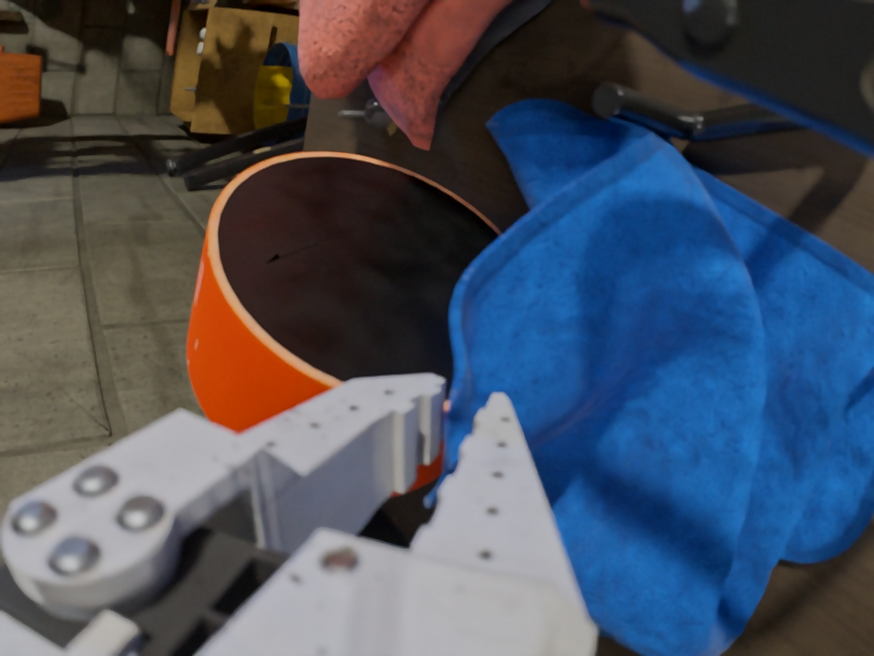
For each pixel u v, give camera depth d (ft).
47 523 0.182
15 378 1.453
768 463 0.402
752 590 0.420
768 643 0.419
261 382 0.455
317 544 0.208
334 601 0.182
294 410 0.347
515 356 0.404
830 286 0.364
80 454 1.255
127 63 7.252
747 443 0.405
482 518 0.261
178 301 2.153
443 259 0.584
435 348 0.499
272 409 0.468
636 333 0.423
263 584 0.222
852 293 0.348
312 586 0.188
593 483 0.539
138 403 1.506
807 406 0.361
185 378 1.675
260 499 0.250
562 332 0.405
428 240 0.595
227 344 0.461
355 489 0.336
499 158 0.659
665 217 0.374
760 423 0.410
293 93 4.668
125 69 7.283
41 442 1.256
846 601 0.364
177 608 0.186
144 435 0.247
